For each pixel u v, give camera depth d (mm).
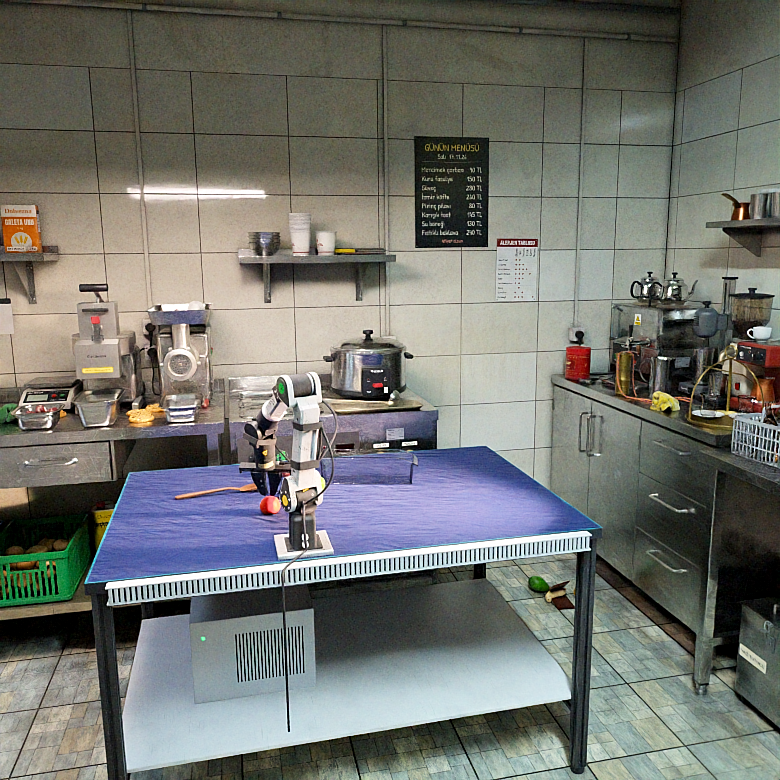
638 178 3507
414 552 1792
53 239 2980
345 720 1966
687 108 3390
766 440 2186
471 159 3305
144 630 2450
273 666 2078
